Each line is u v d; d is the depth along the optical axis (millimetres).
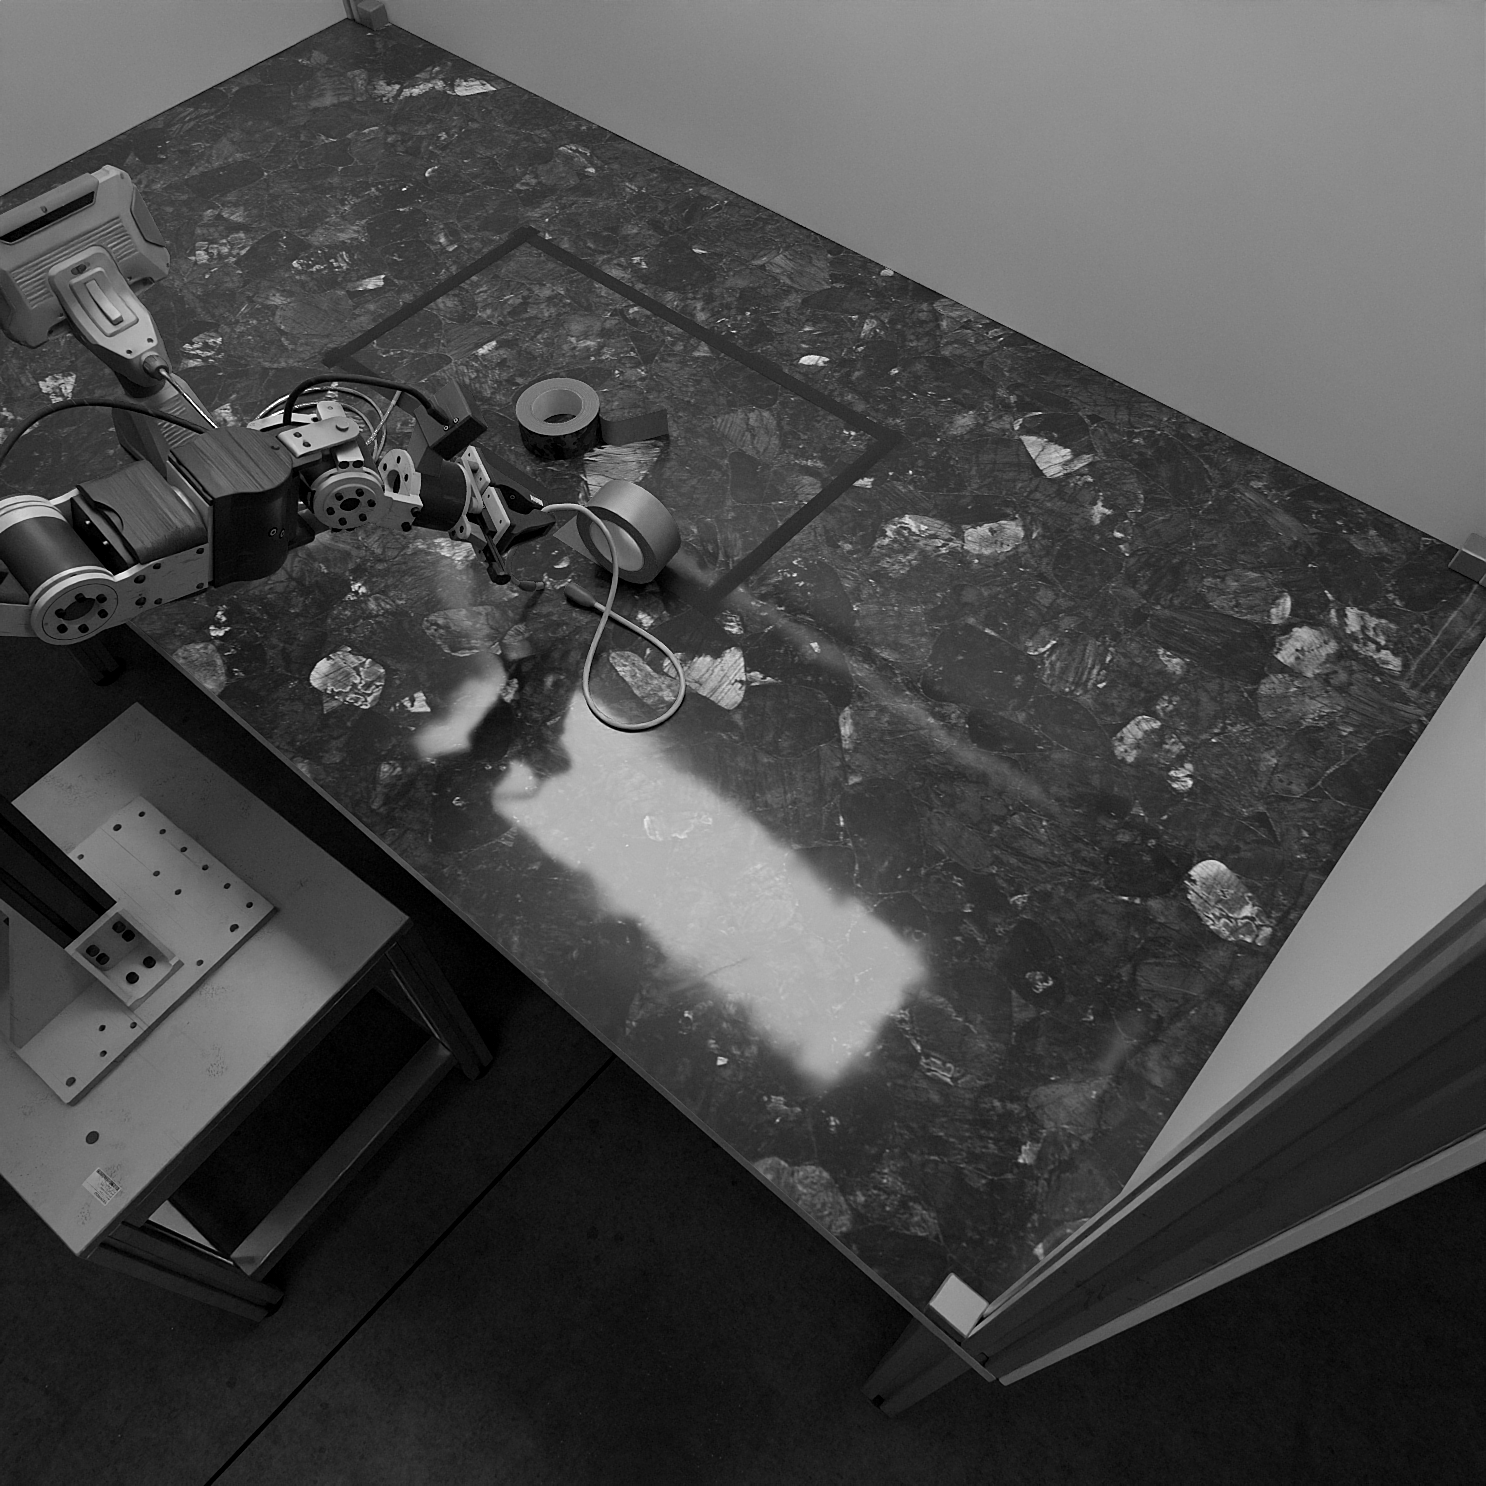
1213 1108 666
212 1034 1141
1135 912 932
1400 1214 1480
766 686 1054
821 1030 885
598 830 979
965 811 983
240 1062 1126
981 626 1086
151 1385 1402
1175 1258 416
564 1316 1434
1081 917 930
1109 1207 491
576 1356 1411
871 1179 827
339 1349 1428
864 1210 816
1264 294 1086
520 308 1340
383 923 1201
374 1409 1385
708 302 1340
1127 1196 461
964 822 977
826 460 1203
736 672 1063
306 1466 1355
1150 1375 1390
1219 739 1016
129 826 1255
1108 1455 1348
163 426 1167
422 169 1488
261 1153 1544
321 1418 1381
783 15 1233
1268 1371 1390
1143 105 1045
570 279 1366
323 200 1457
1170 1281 435
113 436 1240
